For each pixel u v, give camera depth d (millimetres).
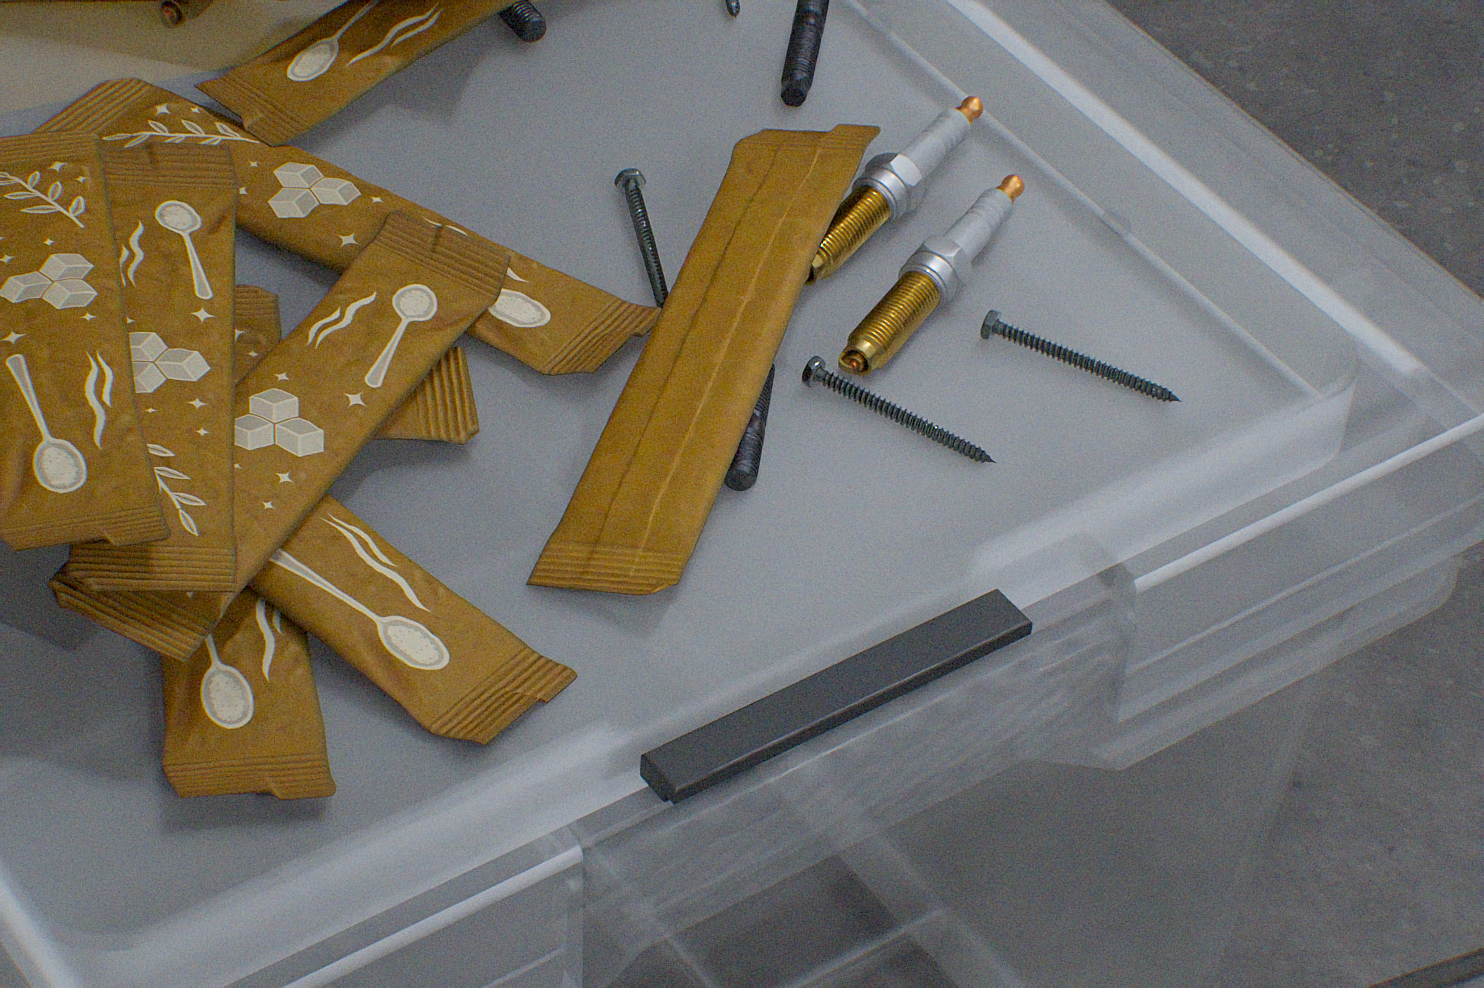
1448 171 1361
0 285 753
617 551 745
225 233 791
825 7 896
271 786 689
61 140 808
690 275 806
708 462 759
